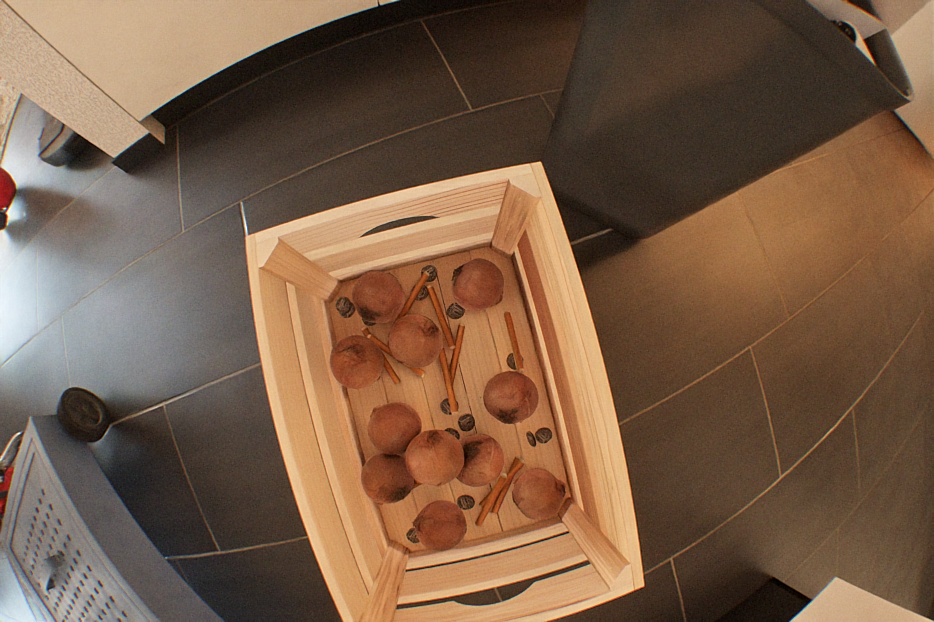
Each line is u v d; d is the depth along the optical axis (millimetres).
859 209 638
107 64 370
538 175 351
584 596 295
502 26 679
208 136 633
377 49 664
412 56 661
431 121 634
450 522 440
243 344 569
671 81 254
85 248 595
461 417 524
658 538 524
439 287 556
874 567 471
